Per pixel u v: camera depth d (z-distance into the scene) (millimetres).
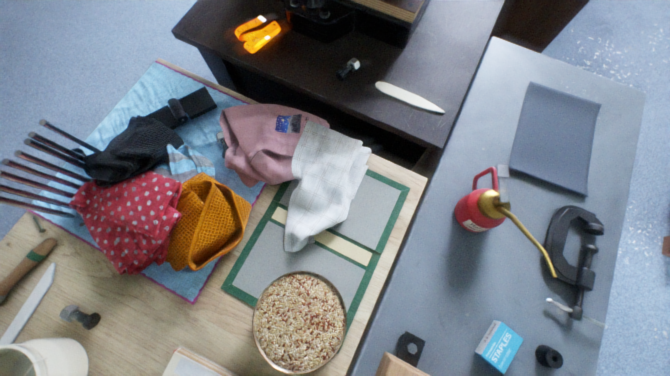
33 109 1440
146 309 460
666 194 1330
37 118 1424
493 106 584
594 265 488
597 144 560
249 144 517
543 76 609
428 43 608
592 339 452
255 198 518
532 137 563
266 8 635
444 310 463
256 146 502
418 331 453
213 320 456
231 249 462
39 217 504
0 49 1554
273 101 774
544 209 518
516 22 1112
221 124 545
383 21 560
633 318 1163
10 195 1299
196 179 467
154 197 438
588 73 612
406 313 461
